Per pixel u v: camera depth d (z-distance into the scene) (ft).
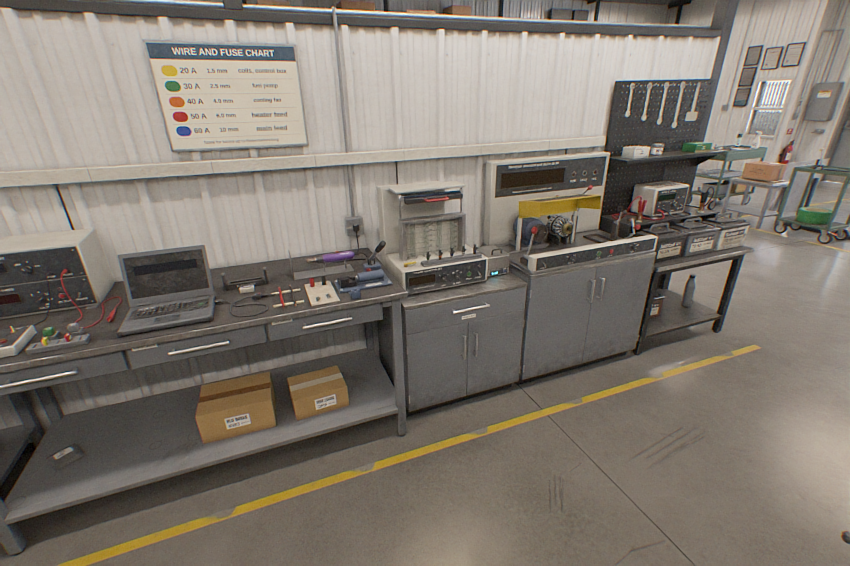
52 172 6.185
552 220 9.152
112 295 6.613
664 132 10.378
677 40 9.511
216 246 7.499
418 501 6.550
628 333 9.540
